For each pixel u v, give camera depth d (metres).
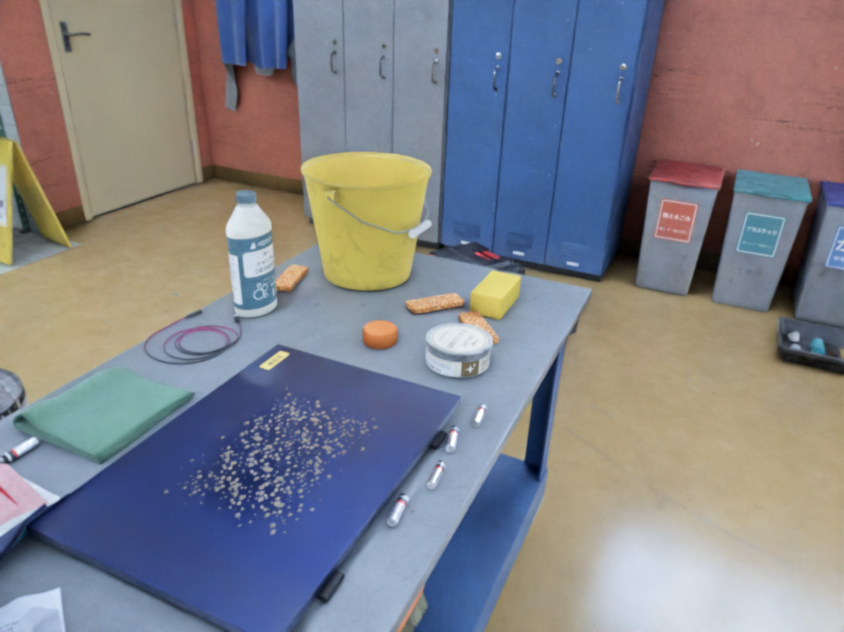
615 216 3.331
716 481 2.077
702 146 3.391
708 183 3.034
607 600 1.659
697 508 1.965
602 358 2.732
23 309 2.913
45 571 0.755
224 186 4.673
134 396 1.047
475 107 3.281
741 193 2.980
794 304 3.248
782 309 3.224
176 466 0.890
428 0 3.162
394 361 1.196
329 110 3.632
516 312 1.393
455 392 1.115
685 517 1.930
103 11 3.742
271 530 0.795
